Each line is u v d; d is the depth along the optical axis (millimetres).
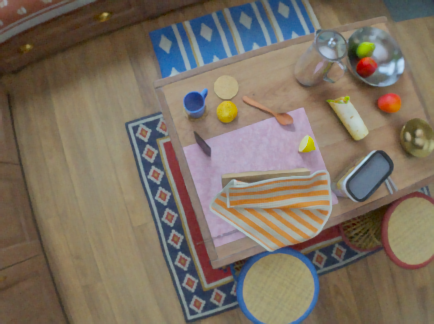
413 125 862
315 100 883
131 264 1257
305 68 799
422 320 1226
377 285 1248
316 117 878
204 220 846
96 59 1352
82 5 1046
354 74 843
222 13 1369
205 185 854
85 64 1350
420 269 1254
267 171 848
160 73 1345
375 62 834
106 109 1327
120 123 1320
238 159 862
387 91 888
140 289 1246
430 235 892
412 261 881
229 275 1246
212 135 871
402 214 902
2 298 840
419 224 898
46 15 1012
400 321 1228
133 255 1261
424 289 1243
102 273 1252
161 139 1303
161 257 1260
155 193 1276
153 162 1291
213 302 1230
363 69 836
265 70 893
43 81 1341
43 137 1313
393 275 1252
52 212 1278
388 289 1246
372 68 821
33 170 1297
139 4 1200
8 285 895
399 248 887
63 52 1357
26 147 1308
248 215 840
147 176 1284
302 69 816
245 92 885
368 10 1387
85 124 1319
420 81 1349
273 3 1377
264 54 898
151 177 1284
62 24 1140
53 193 1287
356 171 731
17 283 954
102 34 1366
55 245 1263
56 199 1284
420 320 1227
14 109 1330
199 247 1258
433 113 1332
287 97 884
